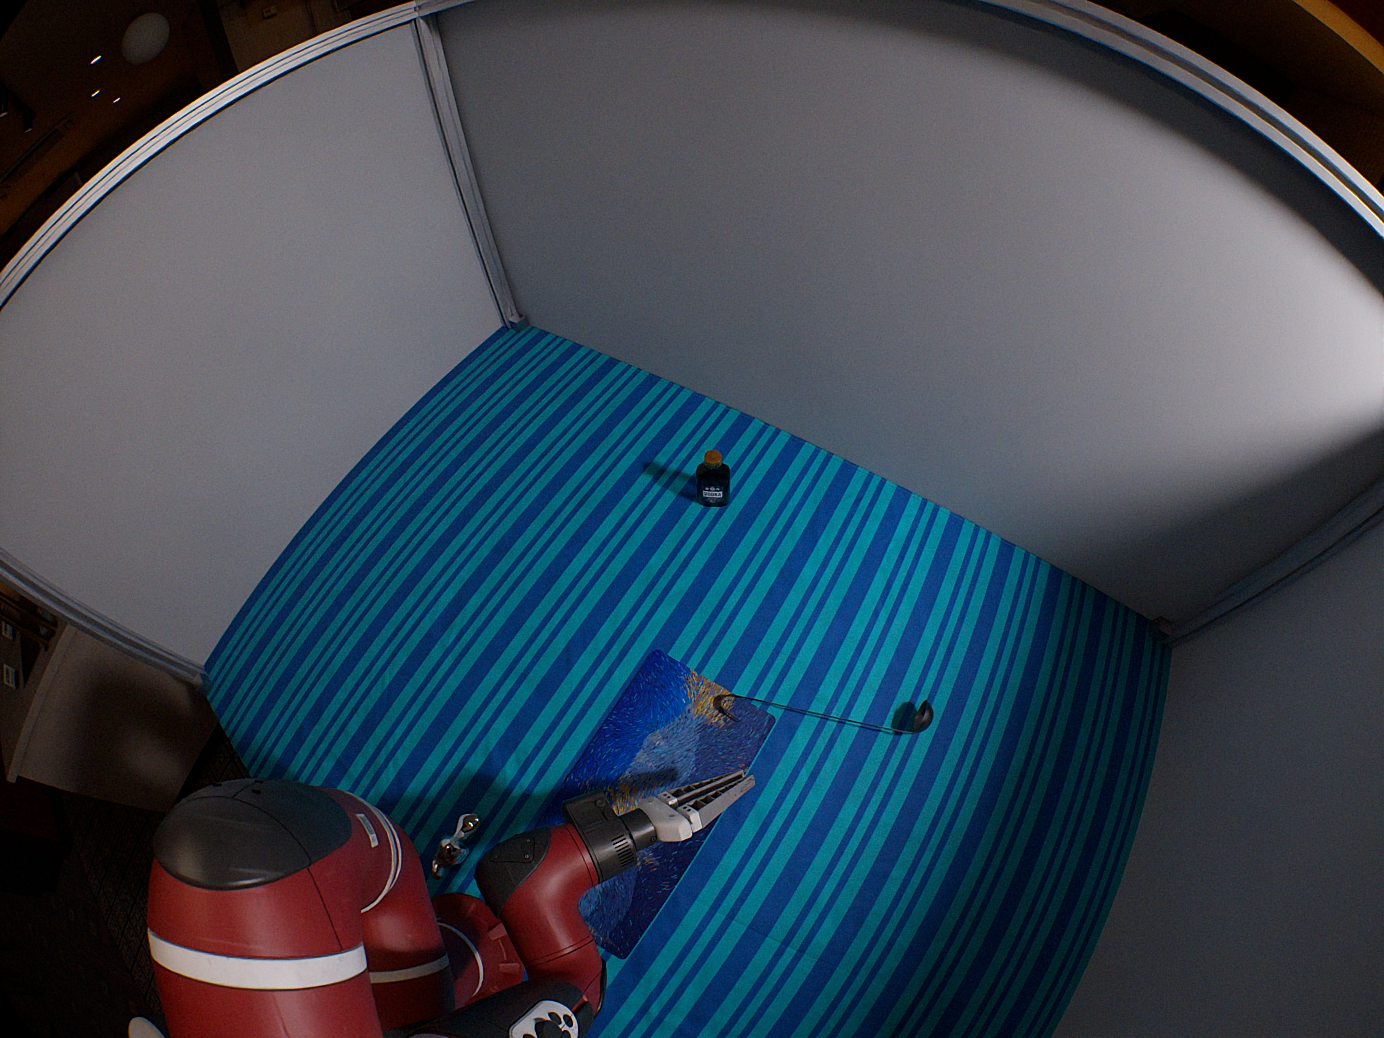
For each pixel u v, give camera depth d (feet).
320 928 0.353
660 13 1.578
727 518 3.221
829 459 3.482
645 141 2.232
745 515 3.235
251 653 2.536
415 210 2.810
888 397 2.845
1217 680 2.097
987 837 2.207
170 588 2.054
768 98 1.773
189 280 1.572
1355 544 1.281
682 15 1.558
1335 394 1.132
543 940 1.204
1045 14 0.902
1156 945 1.366
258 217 1.798
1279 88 4.954
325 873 0.428
